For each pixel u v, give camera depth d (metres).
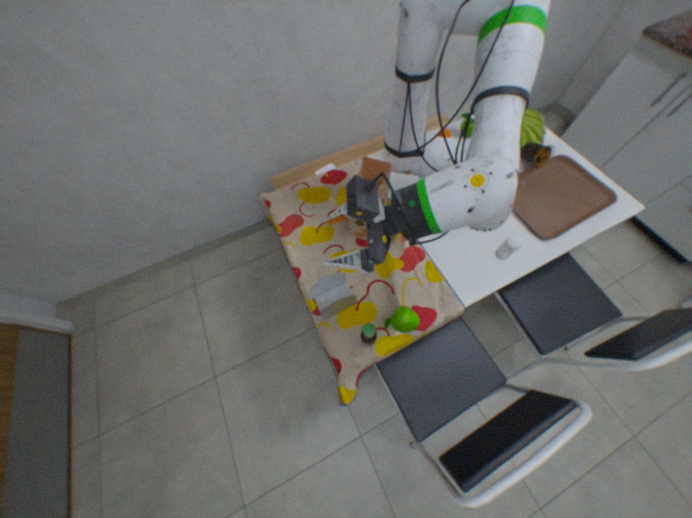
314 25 1.037
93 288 1.609
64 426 1.332
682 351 0.708
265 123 1.266
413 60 0.624
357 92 1.357
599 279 1.654
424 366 1.037
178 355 1.508
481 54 0.530
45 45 0.772
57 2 0.722
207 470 1.268
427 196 0.426
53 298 1.531
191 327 1.578
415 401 0.984
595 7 1.632
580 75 2.078
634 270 1.678
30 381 1.279
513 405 0.812
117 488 1.245
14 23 0.718
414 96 0.696
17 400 1.201
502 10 0.499
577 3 1.543
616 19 1.771
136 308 1.639
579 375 1.414
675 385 1.383
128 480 1.257
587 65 2.012
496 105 0.509
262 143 1.344
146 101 0.988
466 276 0.901
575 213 1.002
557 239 0.957
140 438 1.332
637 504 1.177
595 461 1.249
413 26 0.571
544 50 1.731
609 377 1.407
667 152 1.478
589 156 1.837
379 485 1.227
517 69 0.492
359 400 1.385
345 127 1.499
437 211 0.423
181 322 1.593
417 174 0.901
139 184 1.226
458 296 0.870
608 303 1.132
